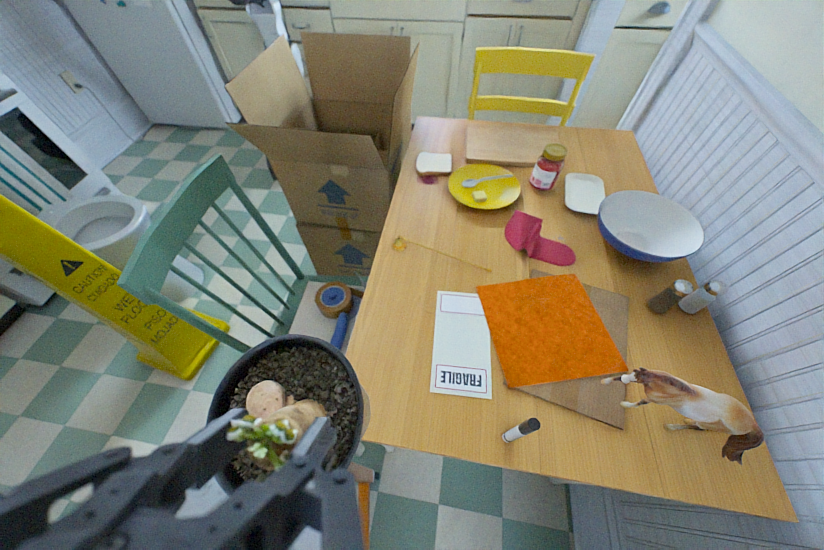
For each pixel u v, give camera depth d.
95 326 1.507
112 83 2.254
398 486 1.111
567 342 0.594
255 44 2.035
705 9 0.774
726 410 0.408
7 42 1.718
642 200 0.739
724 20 0.733
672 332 0.609
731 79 0.679
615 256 0.718
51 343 1.461
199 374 1.360
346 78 1.188
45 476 0.103
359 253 1.387
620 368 0.564
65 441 1.220
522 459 0.492
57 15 1.907
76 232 1.313
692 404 0.423
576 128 1.024
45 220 1.259
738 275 0.607
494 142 0.958
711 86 0.744
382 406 0.543
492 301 0.655
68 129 2.036
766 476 0.472
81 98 2.083
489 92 2.035
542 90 1.966
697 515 0.624
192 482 0.129
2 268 1.362
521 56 1.025
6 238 0.768
